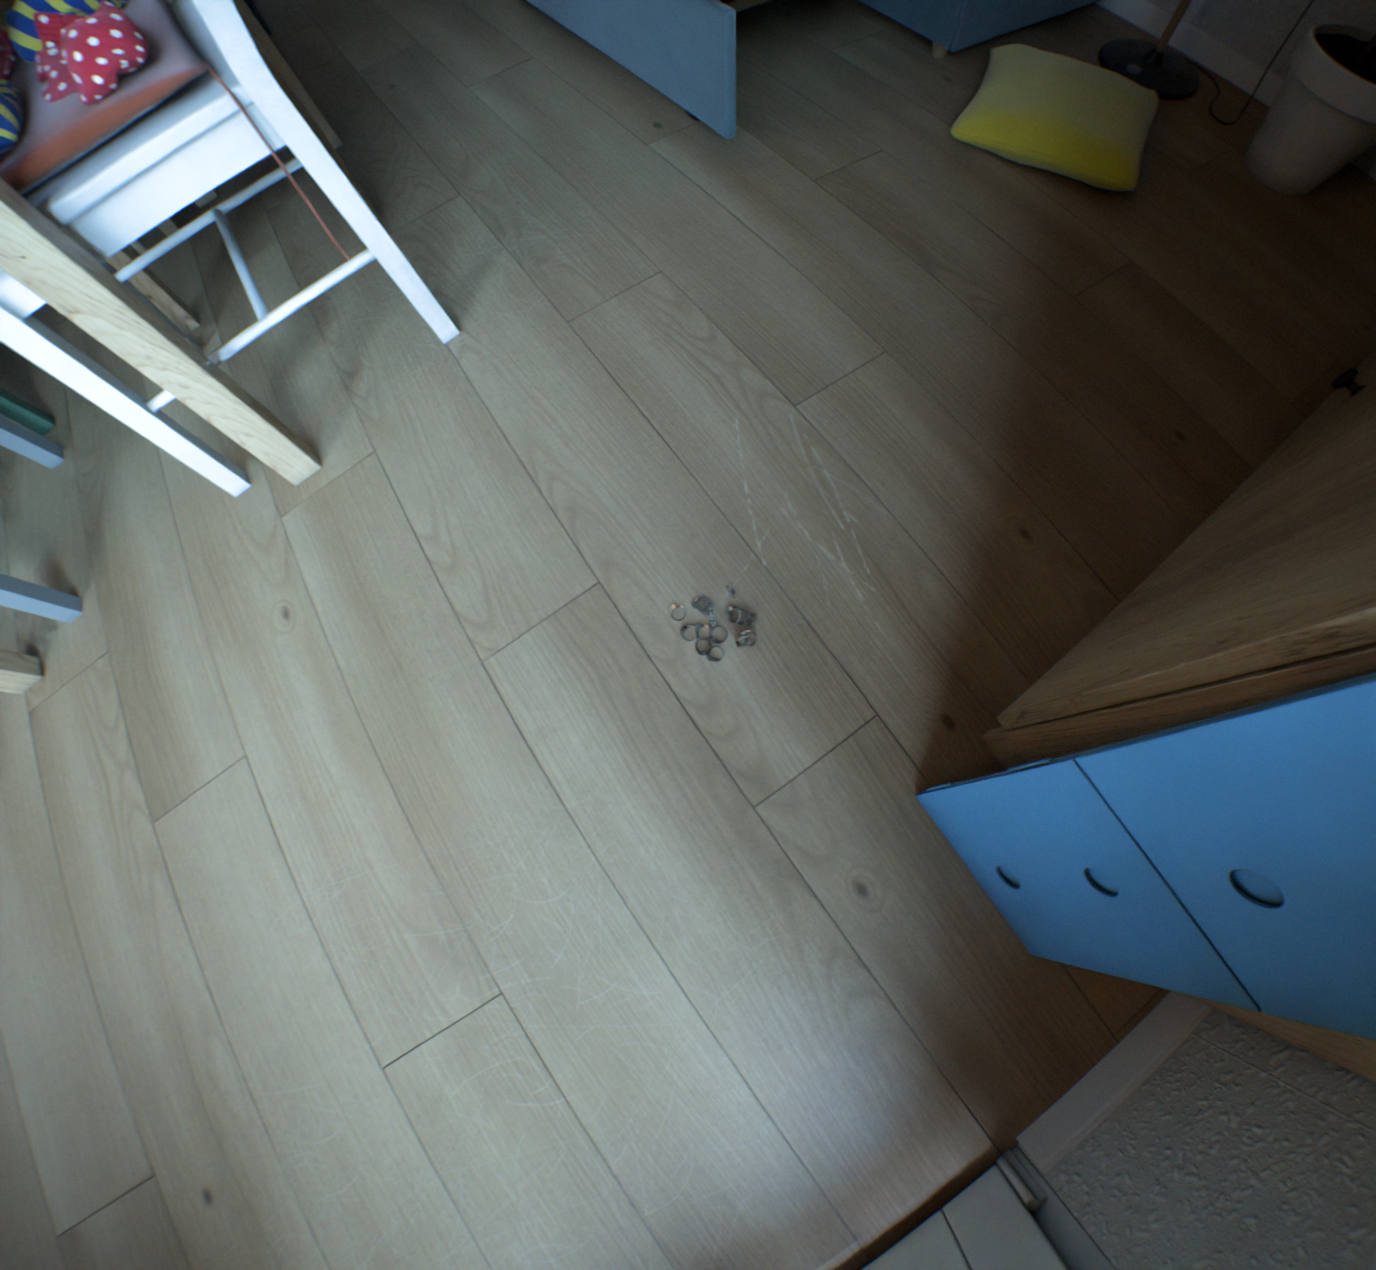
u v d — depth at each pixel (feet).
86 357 1.919
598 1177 1.811
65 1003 2.050
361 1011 2.025
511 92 3.828
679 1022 1.978
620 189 3.343
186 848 2.253
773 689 2.346
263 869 2.214
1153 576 2.063
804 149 3.387
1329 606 0.788
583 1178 1.811
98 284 1.563
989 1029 1.895
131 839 2.274
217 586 2.651
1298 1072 1.298
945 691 2.300
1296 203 3.128
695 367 2.853
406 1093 1.924
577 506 2.647
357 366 3.023
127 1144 1.867
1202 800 1.011
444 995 2.038
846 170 3.303
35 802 2.348
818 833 2.166
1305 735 0.777
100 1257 1.726
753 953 2.043
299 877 2.199
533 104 3.747
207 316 3.293
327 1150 1.860
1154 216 3.102
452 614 2.523
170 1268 1.717
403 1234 1.759
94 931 2.148
